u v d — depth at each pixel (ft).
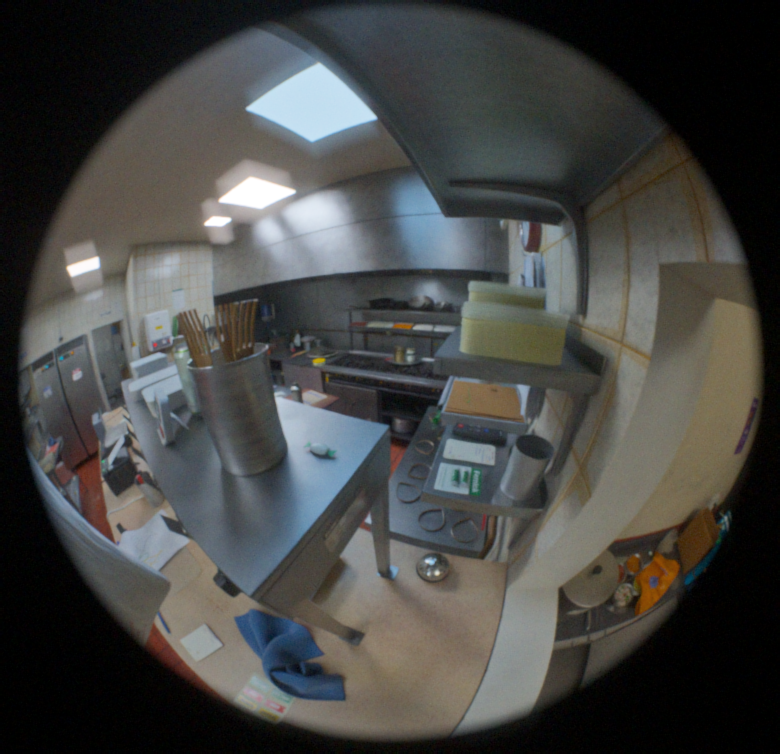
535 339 0.945
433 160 0.827
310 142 2.995
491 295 1.403
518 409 2.359
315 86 1.344
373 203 5.334
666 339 0.386
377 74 0.253
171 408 0.916
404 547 1.607
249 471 0.601
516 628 0.697
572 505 0.799
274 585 0.317
